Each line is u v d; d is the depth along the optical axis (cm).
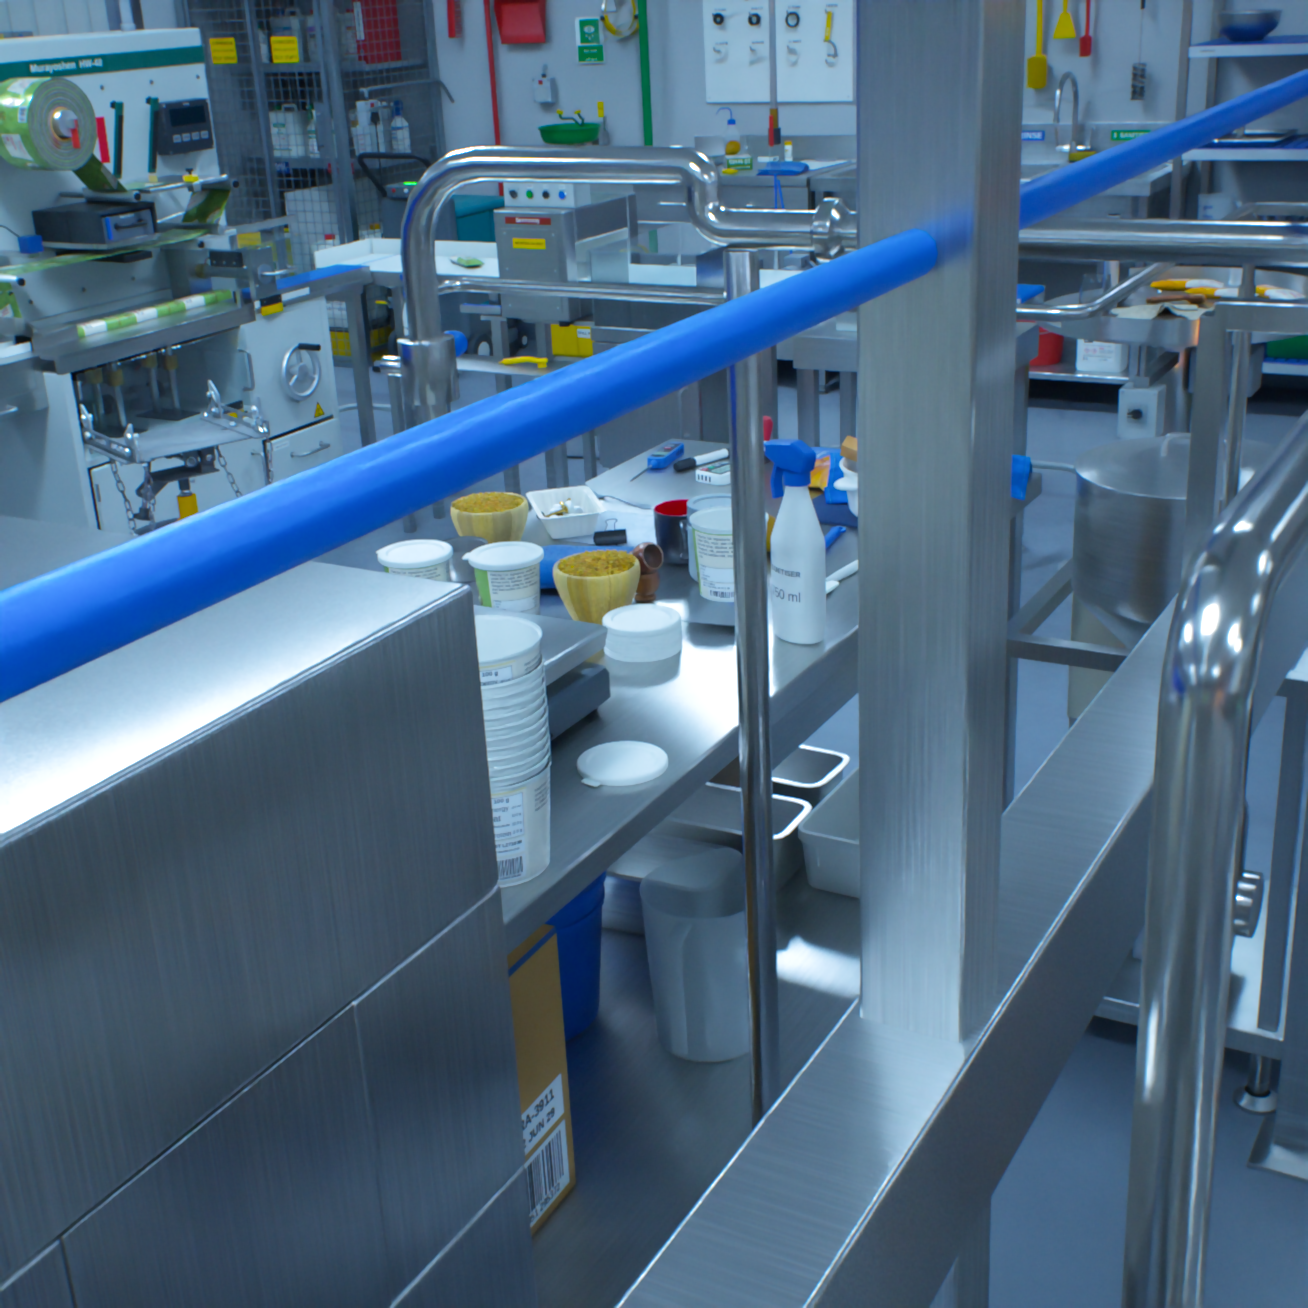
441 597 117.7
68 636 37.8
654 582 255.0
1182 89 645.5
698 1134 245.4
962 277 79.4
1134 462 270.3
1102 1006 283.8
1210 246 149.9
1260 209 222.8
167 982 99.1
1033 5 711.5
